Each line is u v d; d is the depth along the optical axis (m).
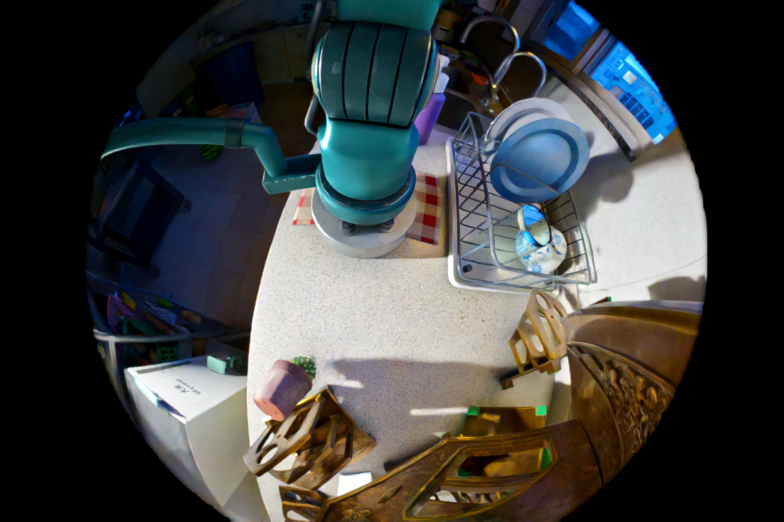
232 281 0.903
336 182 0.148
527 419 0.159
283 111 1.391
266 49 1.013
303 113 1.414
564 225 0.316
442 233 0.297
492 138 0.273
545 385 0.250
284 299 0.224
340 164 0.126
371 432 0.189
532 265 0.276
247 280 0.928
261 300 0.216
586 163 0.195
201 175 1.035
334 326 0.227
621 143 0.142
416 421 0.204
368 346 0.228
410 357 0.232
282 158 0.162
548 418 0.223
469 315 0.265
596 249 0.240
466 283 0.275
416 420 0.204
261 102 1.384
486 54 0.628
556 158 0.222
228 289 0.883
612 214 0.203
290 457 0.149
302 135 1.320
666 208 0.084
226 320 0.827
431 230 0.292
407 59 0.059
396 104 0.081
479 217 0.319
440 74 0.212
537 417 0.152
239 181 1.093
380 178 0.138
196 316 0.639
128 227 0.674
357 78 0.066
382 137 0.114
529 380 0.248
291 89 1.540
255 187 1.106
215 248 0.927
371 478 0.151
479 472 0.135
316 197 0.222
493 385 0.237
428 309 0.257
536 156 0.233
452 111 0.555
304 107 1.447
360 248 0.214
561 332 0.190
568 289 0.288
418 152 0.346
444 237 0.296
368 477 0.151
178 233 0.869
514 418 0.170
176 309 0.637
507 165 0.244
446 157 0.357
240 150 1.173
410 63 0.060
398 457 0.180
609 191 0.205
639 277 0.142
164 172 0.939
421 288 0.264
